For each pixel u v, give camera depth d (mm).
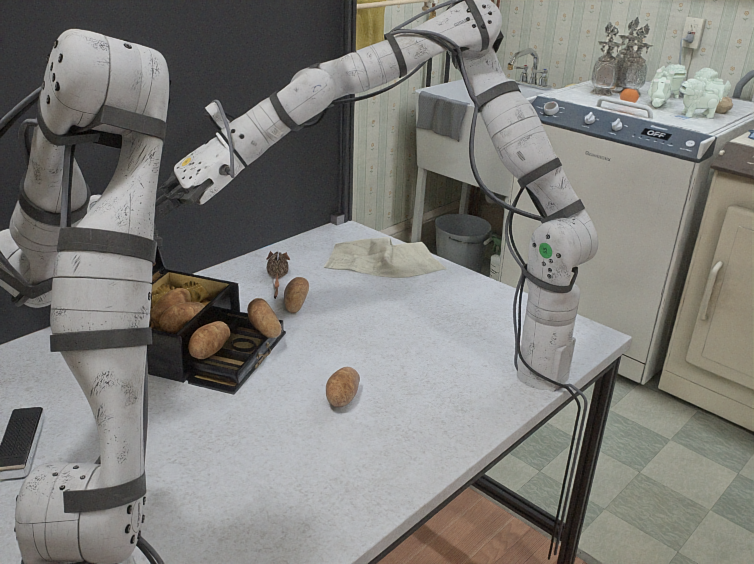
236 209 1803
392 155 3401
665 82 2605
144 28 1468
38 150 756
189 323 1386
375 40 2512
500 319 1633
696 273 2495
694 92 2531
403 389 1392
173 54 1534
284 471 1186
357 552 1047
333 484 1164
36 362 1427
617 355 1558
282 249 1908
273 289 1718
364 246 1901
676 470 2394
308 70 1250
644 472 2380
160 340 1356
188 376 1399
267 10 1668
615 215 2608
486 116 1328
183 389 1368
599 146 2566
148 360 1389
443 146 3197
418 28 1291
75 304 685
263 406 1332
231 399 1347
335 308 1650
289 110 1254
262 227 1887
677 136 2431
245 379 1394
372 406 1343
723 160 2296
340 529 1083
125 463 695
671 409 2679
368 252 1888
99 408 689
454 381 1420
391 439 1264
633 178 2516
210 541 1055
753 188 2280
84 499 673
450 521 2166
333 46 1851
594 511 2221
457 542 2097
